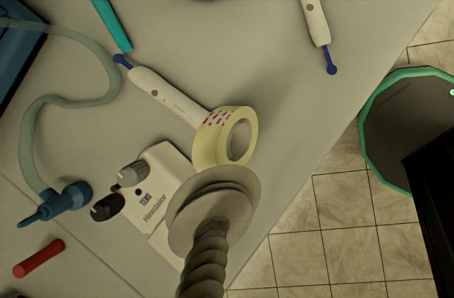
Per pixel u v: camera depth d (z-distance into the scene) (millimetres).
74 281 225
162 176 183
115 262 220
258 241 205
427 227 538
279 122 199
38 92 223
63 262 225
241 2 200
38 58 221
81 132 219
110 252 220
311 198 1138
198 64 205
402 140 835
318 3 181
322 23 178
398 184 841
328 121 195
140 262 217
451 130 810
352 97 193
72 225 223
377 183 1104
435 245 482
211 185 104
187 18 205
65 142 221
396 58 188
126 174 170
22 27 199
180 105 191
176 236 94
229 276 208
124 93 213
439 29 1055
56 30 219
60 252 223
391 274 1110
